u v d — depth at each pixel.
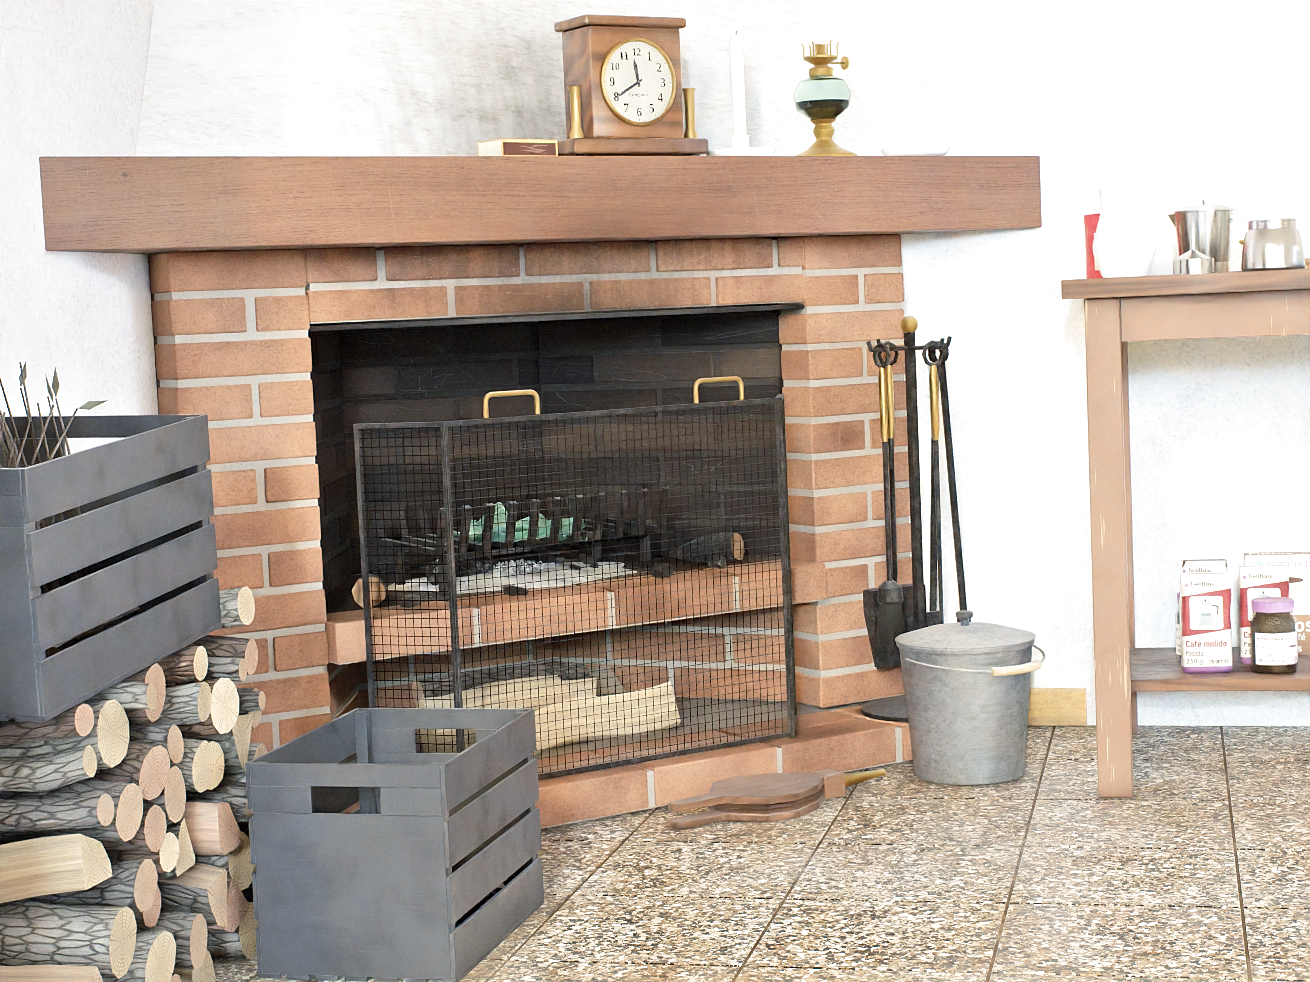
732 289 3.848
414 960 2.698
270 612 3.420
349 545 4.043
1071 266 4.046
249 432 3.385
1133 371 4.037
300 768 2.712
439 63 3.662
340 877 2.712
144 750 2.544
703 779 3.620
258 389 3.395
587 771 3.543
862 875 3.117
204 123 3.419
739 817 3.472
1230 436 4.009
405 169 3.360
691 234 3.642
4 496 2.314
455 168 3.405
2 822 2.437
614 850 3.330
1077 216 4.036
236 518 3.383
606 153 3.617
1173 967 2.633
